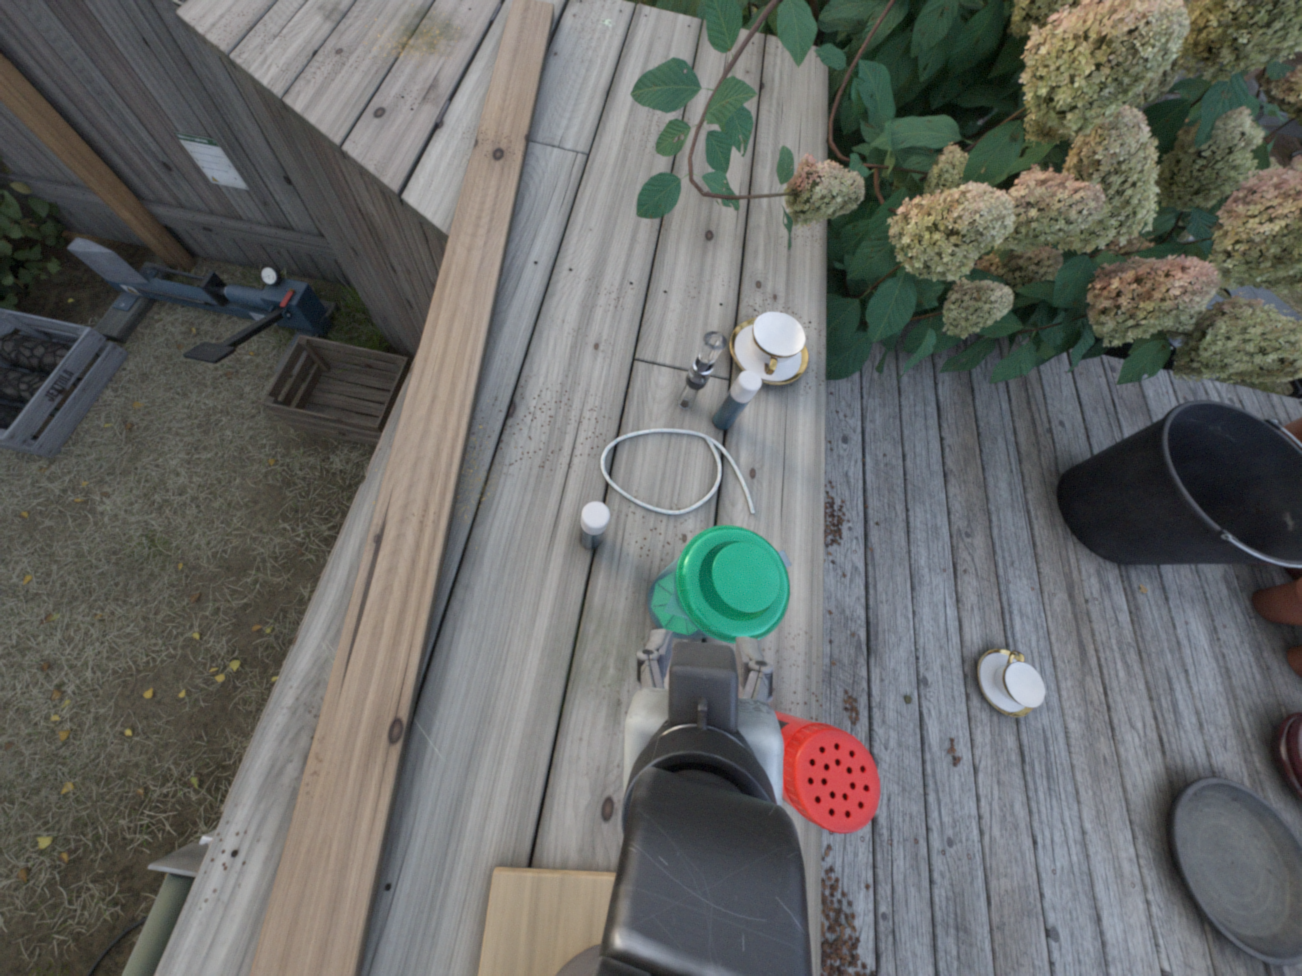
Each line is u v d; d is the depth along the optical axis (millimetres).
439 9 991
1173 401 1301
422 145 835
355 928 420
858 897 793
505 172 798
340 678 492
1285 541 922
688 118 948
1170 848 864
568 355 704
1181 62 817
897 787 863
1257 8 648
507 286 741
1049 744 921
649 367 712
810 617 595
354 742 472
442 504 573
